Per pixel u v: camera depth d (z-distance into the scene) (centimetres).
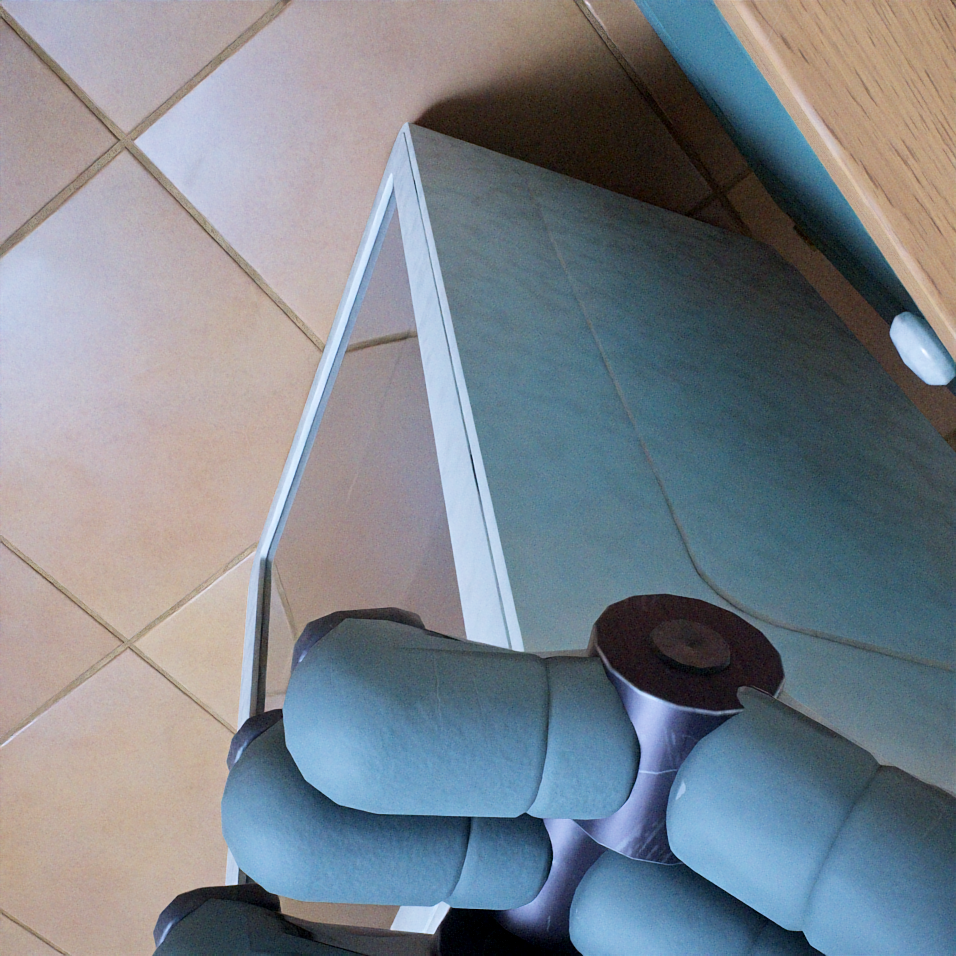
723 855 9.2
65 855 165.1
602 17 124.3
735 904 10.3
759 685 9.6
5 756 157.0
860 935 8.7
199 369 136.5
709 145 131.1
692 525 67.9
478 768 9.3
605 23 124.5
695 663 9.6
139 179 126.8
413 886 10.5
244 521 145.5
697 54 93.3
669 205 133.6
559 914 11.1
